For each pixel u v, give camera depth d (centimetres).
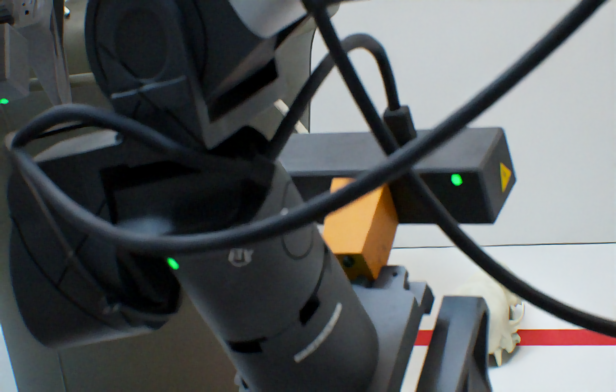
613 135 145.8
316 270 68.5
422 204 63.3
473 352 78.0
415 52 149.8
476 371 78.7
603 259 144.4
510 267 145.6
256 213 65.3
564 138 147.2
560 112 146.8
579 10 51.9
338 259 76.0
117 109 64.4
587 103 145.9
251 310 67.3
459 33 148.1
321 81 67.5
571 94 146.1
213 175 66.2
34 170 66.2
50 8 102.3
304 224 53.8
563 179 148.0
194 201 66.7
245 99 67.5
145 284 68.9
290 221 54.0
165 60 63.8
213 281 66.3
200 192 66.6
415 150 52.4
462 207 75.1
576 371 123.1
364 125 152.8
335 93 153.0
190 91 63.5
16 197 70.4
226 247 55.4
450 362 73.9
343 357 70.6
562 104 146.6
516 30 146.4
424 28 149.0
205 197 66.5
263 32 63.1
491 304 124.8
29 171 66.4
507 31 146.7
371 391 71.9
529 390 121.1
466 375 75.3
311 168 78.5
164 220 66.9
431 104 150.4
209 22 63.4
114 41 64.4
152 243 57.8
